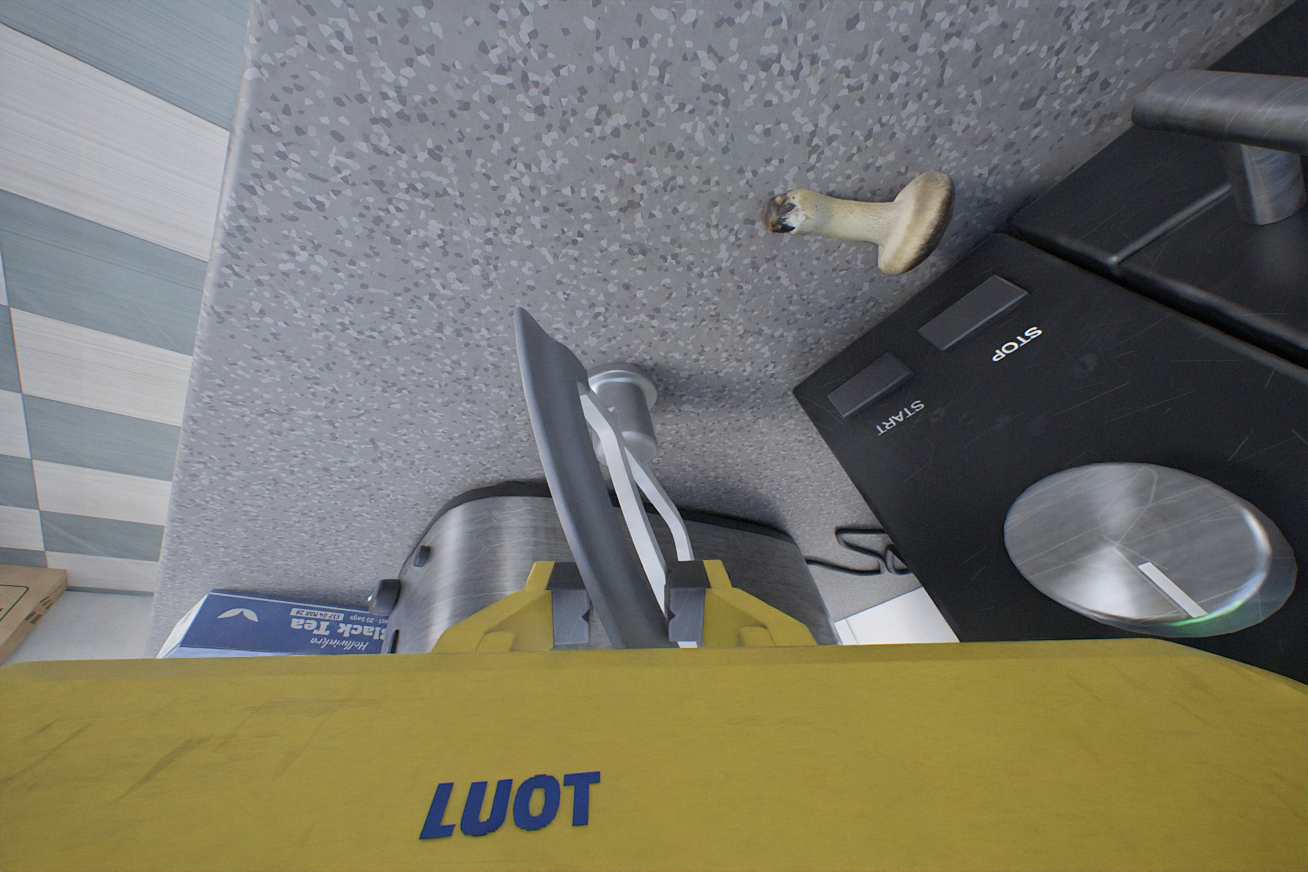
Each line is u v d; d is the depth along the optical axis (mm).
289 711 62
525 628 101
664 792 52
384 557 309
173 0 663
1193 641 97
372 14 112
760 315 200
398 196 144
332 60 118
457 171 141
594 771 54
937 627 508
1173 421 112
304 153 132
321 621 338
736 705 65
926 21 129
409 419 217
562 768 55
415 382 200
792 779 54
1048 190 158
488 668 71
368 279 162
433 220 151
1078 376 131
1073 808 51
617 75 128
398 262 159
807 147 150
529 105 131
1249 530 83
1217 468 104
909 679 70
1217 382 109
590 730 60
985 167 164
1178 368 115
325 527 273
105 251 899
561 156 142
